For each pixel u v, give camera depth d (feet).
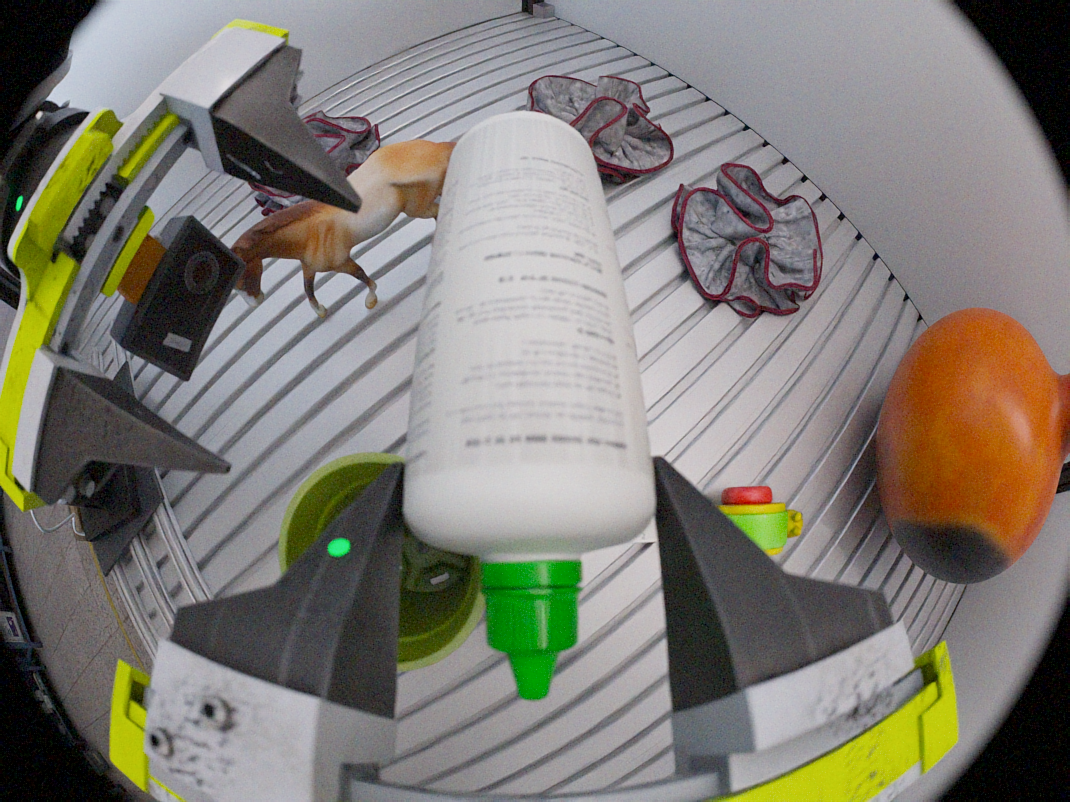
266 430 1.030
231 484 0.997
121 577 0.813
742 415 1.046
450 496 0.239
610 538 0.256
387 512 0.273
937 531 0.549
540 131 0.390
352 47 1.339
